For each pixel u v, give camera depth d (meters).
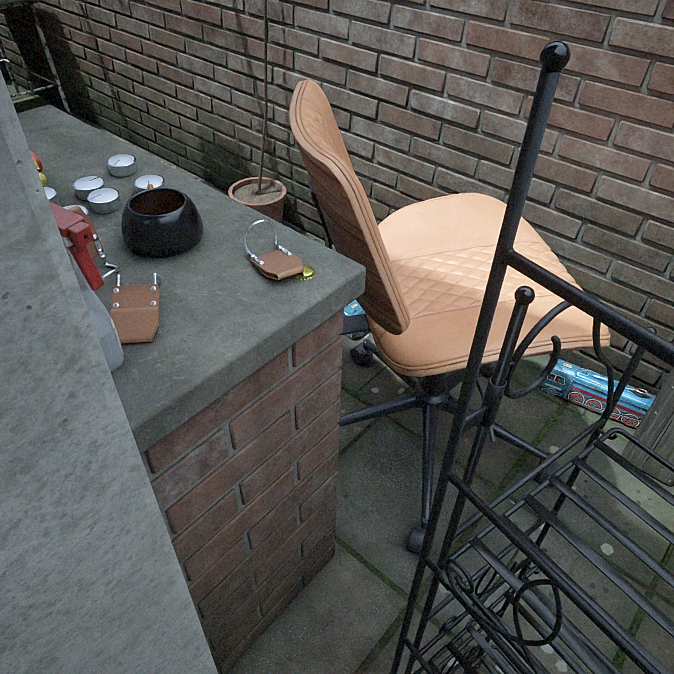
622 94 1.386
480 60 1.577
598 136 1.471
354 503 1.504
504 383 0.405
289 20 1.948
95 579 0.364
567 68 1.440
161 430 0.638
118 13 2.585
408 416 1.726
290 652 1.236
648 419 1.534
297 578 1.258
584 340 1.079
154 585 0.422
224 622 1.070
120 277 0.719
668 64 1.297
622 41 1.330
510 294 1.235
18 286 0.233
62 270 0.245
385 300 0.997
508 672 0.775
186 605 0.476
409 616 0.624
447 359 1.087
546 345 1.063
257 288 0.779
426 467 1.432
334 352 0.899
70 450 0.296
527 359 1.916
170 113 2.700
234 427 0.778
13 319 0.238
